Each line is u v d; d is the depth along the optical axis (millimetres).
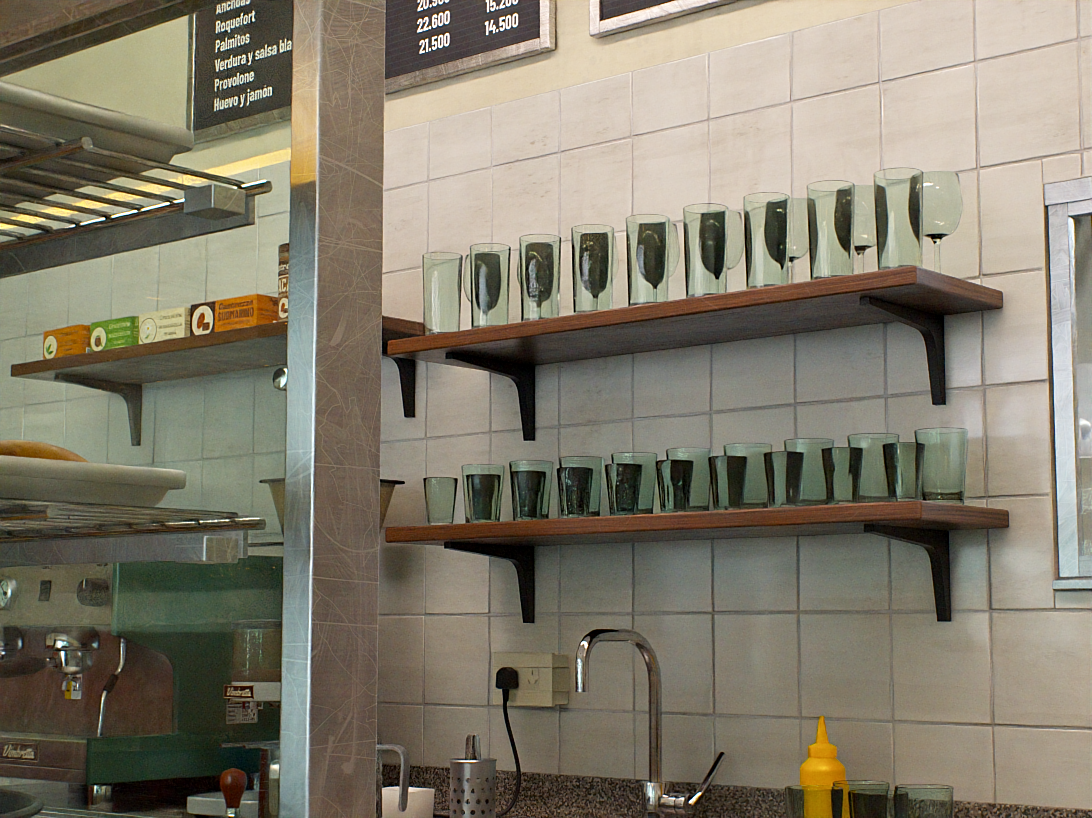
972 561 2560
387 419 3333
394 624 3276
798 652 2731
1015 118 2578
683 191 2944
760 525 2504
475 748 2888
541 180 3143
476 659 3141
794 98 2821
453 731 3161
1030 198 2552
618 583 2958
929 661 2589
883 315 2617
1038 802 2466
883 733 2626
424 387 3280
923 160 2666
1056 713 2461
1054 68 2547
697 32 2960
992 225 2586
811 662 2713
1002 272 2570
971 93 2626
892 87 2711
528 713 3056
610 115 3056
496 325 2854
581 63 3114
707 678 2830
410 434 3292
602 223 3047
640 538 2817
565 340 2843
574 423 3048
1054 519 2493
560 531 2731
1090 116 2506
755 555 2793
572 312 3072
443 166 3298
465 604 3169
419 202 3330
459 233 3258
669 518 2604
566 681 2997
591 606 2990
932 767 2571
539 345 2893
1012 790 2492
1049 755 2462
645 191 2994
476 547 2972
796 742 2718
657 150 2985
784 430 2779
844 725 2668
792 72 2829
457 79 3301
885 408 2672
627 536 2761
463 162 3267
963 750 2543
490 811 2910
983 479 2560
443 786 3134
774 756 2740
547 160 3138
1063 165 2525
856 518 2407
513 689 3022
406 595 3263
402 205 3358
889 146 2705
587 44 3109
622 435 2980
